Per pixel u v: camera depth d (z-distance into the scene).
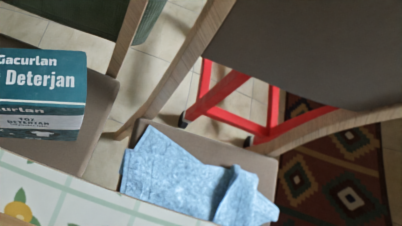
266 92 1.131
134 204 0.346
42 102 0.452
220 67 1.184
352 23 0.283
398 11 0.264
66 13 0.701
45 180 0.362
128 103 1.163
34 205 0.354
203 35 0.400
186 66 0.476
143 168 0.621
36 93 0.457
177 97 1.157
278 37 0.339
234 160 0.623
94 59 1.230
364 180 0.973
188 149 0.643
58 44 1.261
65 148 0.665
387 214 0.935
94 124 0.677
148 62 1.211
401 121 1.044
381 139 1.023
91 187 0.356
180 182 0.609
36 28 1.292
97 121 0.678
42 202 0.355
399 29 0.279
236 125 0.908
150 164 0.624
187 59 0.460
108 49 1.240
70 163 0.654
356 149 1.012
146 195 0.610
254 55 0.392
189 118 1.014
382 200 0.950
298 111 1.085
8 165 0.371
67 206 0.351
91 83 0.707
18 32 1.292
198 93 0.956
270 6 0.305
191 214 0.585
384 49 0.301
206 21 0.375
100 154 1.111
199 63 1.196
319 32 0.304
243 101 1.129
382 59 0.312
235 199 0.574
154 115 0.658
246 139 1.054
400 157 0.998
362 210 0.939
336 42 0.308
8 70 0.472
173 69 0.498
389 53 0.304
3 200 0.358
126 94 1.175
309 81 0.380
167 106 1.148
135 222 0.339
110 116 1.153
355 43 0.302
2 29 1.302
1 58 0.479
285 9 0.298
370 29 0.284
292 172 1.006
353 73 0.340
